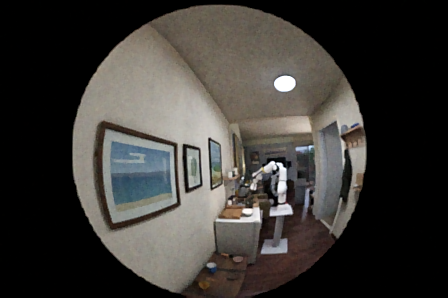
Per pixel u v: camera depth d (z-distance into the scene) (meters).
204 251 0.880
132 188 0.378
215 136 1.605
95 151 0.221
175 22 0.332
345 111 0.739
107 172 0.268
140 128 0.462
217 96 1.582
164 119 0.641
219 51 0.763
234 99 1.681
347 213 0.506
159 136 0.597
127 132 0.369
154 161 0.537
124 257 0.160
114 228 0.209
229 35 0.563
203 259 0.815
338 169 1.533
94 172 0.208
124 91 0.336
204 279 0.504
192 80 1.010
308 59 0.598
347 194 0.677
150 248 0.354
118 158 0.329
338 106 0.904
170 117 0.699
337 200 1.418
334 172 1.567
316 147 1.985
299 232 1.463
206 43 0.652
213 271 0.611
